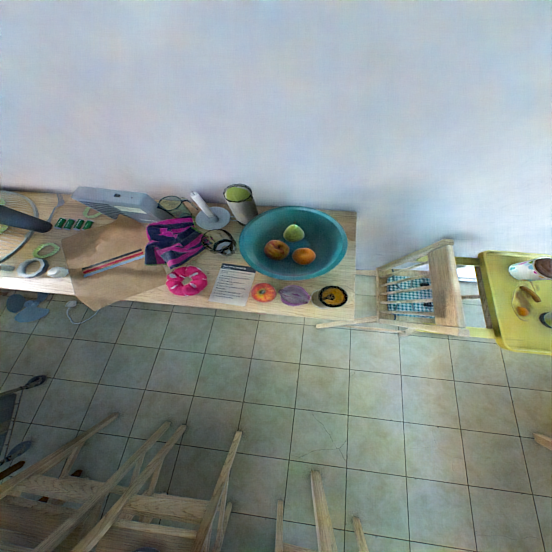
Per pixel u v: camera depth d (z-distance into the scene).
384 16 0.193
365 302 1.288
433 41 0.207
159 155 0.412
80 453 1.052
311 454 1.020
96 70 0.263
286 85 0.260
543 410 1.054
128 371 1.187
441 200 0.477
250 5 0.194
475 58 0.217
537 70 0.222
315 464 1.005
